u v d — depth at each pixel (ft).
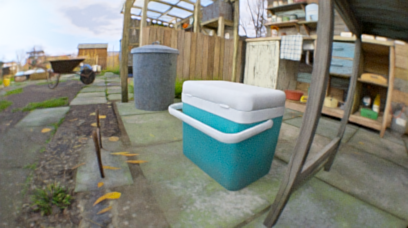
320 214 1.309
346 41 4.143
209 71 10.685
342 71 4.371
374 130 3.886
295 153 1.067
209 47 10.287
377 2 0.850
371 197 1.291
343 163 2.243
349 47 4.003
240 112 1.585
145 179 1.945
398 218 0.685
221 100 1.775
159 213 1.441
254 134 1.632
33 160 1.780
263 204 1.584
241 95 1.570
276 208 1.195
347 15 1.037
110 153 2.403
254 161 1.848
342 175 1.919
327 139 3.323
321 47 0.847
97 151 1.727
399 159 1.906
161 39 8.728
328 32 0.788
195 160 2.342
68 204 1.280
